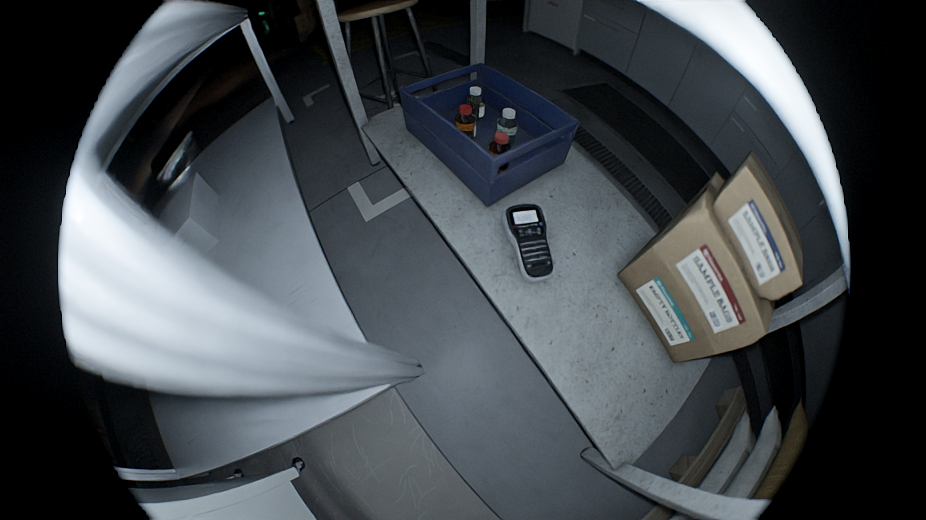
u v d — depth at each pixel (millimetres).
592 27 1146
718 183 309
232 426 427
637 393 470
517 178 623
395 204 933
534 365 718
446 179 696
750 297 224
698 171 1024
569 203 661
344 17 532
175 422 387
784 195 504
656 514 352
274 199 685
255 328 128
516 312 560
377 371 298
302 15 1752
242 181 737
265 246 623
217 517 141
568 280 582
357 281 828
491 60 1388
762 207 169
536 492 558
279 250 615
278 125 853
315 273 587
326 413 466
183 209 506
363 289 818
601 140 1065
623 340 522
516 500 551
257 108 969
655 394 462
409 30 1764
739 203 215
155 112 2607
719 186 306
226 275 594
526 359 725
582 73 1367
